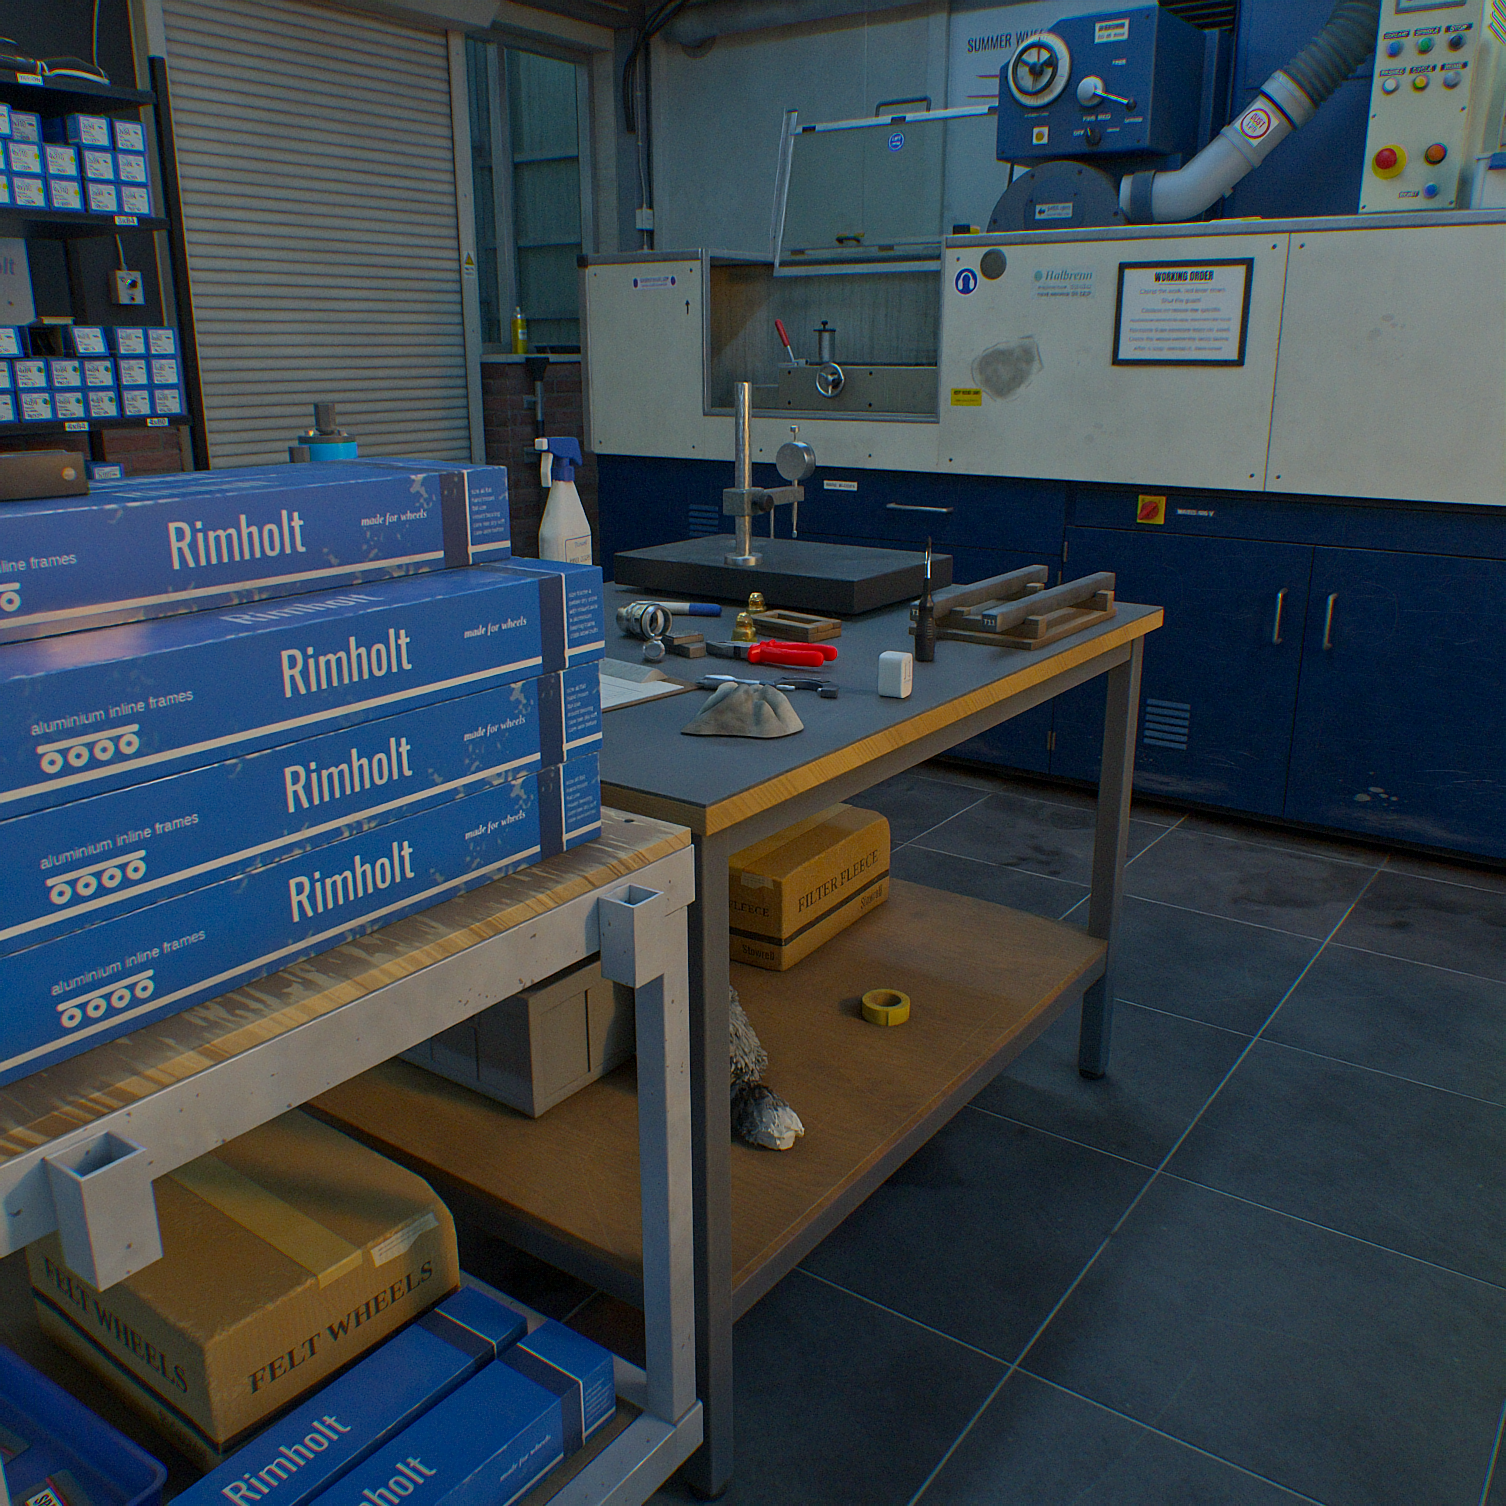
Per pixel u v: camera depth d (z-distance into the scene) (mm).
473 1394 1230
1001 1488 1453
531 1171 1578
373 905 938
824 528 3915
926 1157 2054
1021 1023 1941
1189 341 3160
